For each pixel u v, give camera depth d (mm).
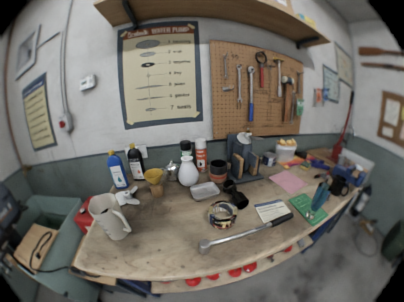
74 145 670
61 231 449
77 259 240
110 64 539
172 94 684
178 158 845
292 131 890
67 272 336
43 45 288
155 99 678
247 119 792
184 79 660
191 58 615
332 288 342
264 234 370
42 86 427
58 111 550
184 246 361
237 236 346
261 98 748
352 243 598
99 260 268
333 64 699
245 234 351
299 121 865
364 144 870
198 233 408
